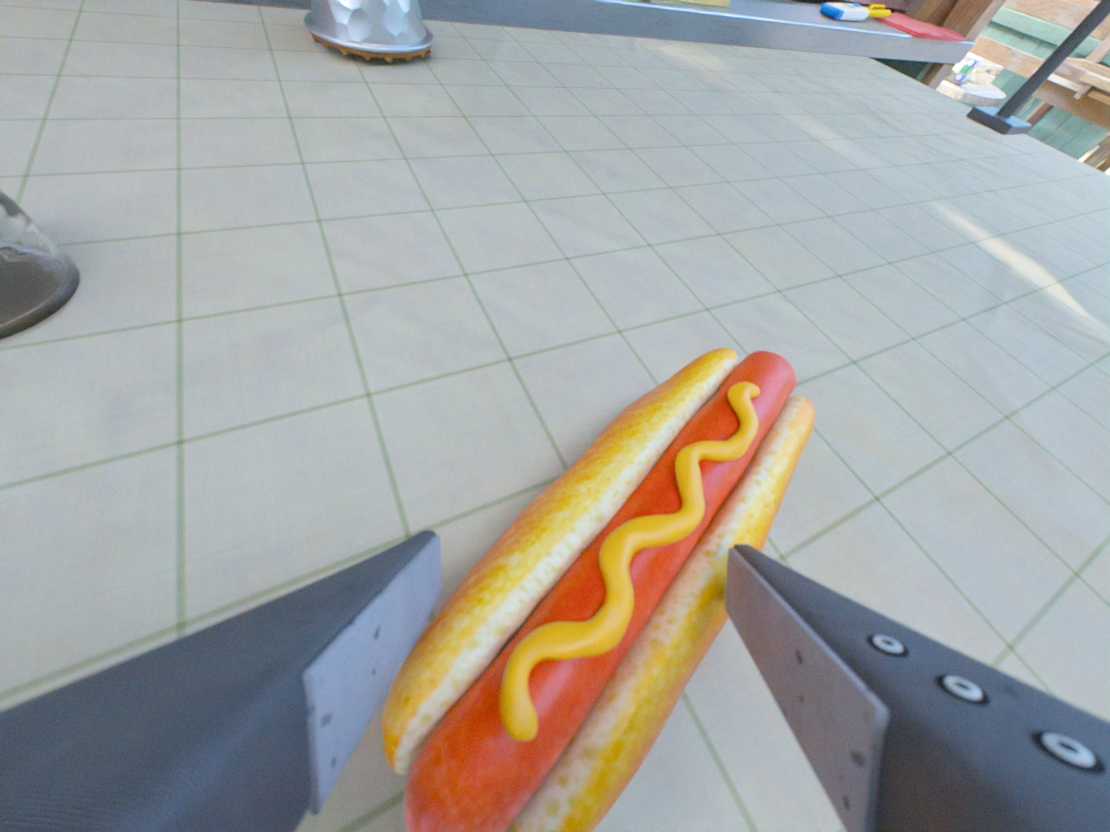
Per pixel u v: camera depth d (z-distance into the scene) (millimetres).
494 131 294
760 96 456
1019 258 323
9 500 113
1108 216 422
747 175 325
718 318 213
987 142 509
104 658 98
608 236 240
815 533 150
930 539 157
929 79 1001
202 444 131
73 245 168
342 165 236
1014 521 169
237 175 213
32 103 219
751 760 108
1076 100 2024
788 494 158
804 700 58
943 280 280
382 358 162
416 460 140
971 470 182
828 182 346
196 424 134
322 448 137
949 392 211
